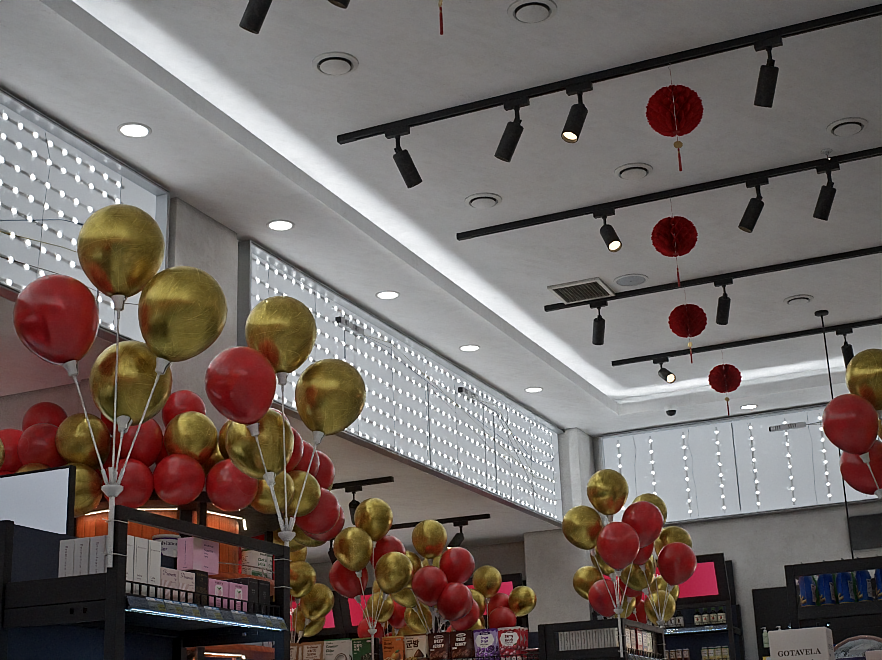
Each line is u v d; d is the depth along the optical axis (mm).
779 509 11081
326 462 6566
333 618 12134
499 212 7519
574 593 11254
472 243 7956
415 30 5609
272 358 3996
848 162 7037
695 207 7552
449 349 9311
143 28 5504
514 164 6918
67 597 3164
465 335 9018
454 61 5872
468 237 7764
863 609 4906
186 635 3872
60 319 3202
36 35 5145
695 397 11058
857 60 5982
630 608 8730
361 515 7430
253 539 3683
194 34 5567
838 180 7258
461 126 6480
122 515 3161
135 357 3339
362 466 8763
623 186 7237
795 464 11196
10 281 5451
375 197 7255
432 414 9262
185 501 5760
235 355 3854
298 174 6611
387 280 7935
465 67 5927
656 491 11639
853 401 4935
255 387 3835
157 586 3258
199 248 6773
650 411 11218
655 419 11495
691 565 7381
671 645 11195
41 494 3768
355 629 12048
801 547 10999
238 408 3841
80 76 5467
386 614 9884
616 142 6712
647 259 8322
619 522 6705
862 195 7469
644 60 5920
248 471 4018
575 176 7089
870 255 8396
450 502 10101
